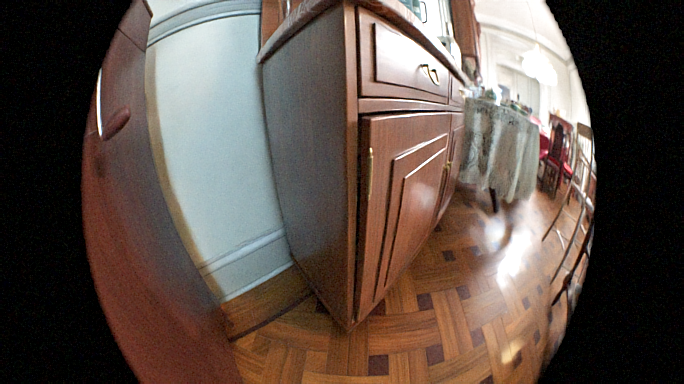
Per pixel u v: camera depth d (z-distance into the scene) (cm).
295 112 32.4
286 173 46.6
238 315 53.7
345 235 29.6
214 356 20.1
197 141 40.5
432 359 36.7
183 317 17.2
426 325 49.1
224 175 50.7
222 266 55.2
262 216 65.9
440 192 62.7
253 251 64.8
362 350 45.7
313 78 24.4
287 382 34.6
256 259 66.6
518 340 19.9
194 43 27.8
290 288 69.0
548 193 99.2
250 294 63.8
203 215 47.7
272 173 64.0
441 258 75.9
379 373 37.5
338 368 40.4
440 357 36.2
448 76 46.0
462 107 72.5
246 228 61.9
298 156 36.6
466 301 51.6
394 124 25.0
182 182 39.4
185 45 25.6
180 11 16.6
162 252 19.1
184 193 40.7
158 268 15.5
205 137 42.2
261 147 57.8
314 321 56.3
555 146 69.6
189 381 7.0
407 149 30.3
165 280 16.5
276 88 37.7
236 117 48.1
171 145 33.6
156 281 13.2
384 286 44.3
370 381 35.4
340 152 24.3
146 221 15.4
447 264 71.8
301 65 26.0
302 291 68.0
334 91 21.5
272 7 36.1
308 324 55.1
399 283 68.5
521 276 45.2
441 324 47.4
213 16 27.5
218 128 44.7
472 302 49.9
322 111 25.0
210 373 14.1
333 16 16.8
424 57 29.0
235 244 59.8
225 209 53.8
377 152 23.9
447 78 44.1
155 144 28.5
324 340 49.7
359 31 17.5
